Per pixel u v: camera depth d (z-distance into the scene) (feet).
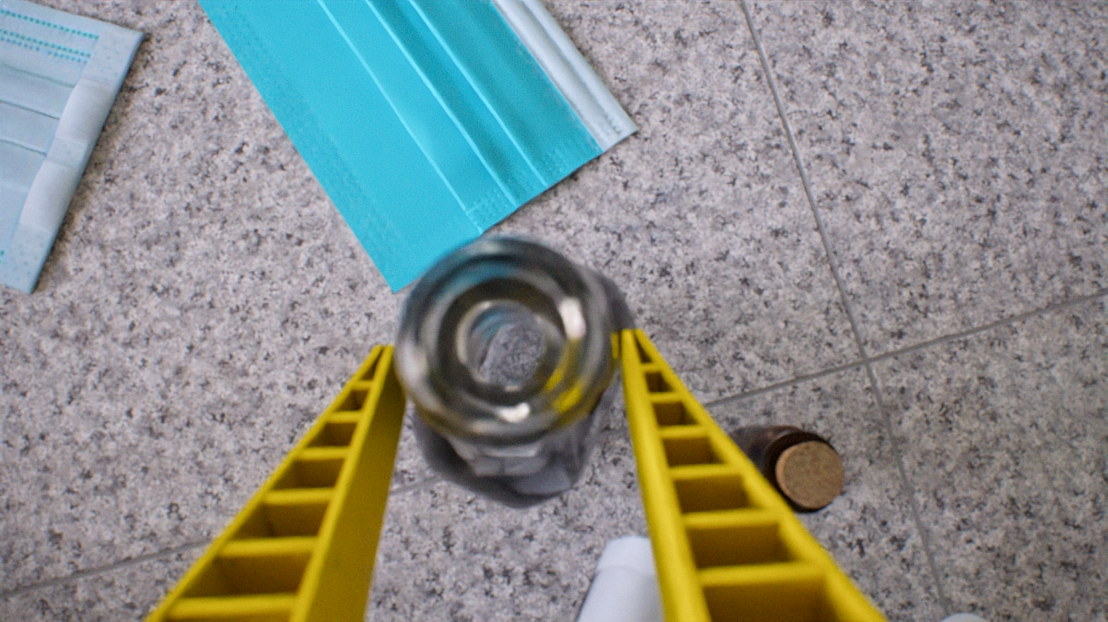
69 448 0.695
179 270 0.724
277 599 0.276
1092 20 0.773
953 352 0.714
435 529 0.685
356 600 0.332
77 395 0.703
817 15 0.772
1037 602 0.675
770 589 0.277
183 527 0.684
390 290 0.721
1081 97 0.759
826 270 0.727
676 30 0.768
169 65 0.759
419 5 0.750
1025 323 0.719
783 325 0.717
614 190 0.739
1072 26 0.772
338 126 0.745
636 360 0.420
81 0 0.772
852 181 0.742
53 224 0.723
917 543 0.684
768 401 0.705
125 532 0.682
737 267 0.727
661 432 0.359
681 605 0.281
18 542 0.680
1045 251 0.731
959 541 0.684
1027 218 0.736
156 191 0.737
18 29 0.764
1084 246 0.732
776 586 0.276
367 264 0.725
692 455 0.364
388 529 0.684
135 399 0.703
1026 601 0.676
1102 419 0.704
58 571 0.676
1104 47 0.768
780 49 0.765
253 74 0.755
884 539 0.685
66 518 0.684
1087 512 0.689
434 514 0.687
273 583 0.310
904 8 0.774
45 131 0.739
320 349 0.712
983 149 0.748
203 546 0.681
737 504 0.340
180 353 0.710
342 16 0.756
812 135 0.750
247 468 0.693
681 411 0.388
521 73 0.750
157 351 0.710
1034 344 0.715
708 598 0.278
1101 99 0.758
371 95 0.750
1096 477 0.694
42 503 0.686
